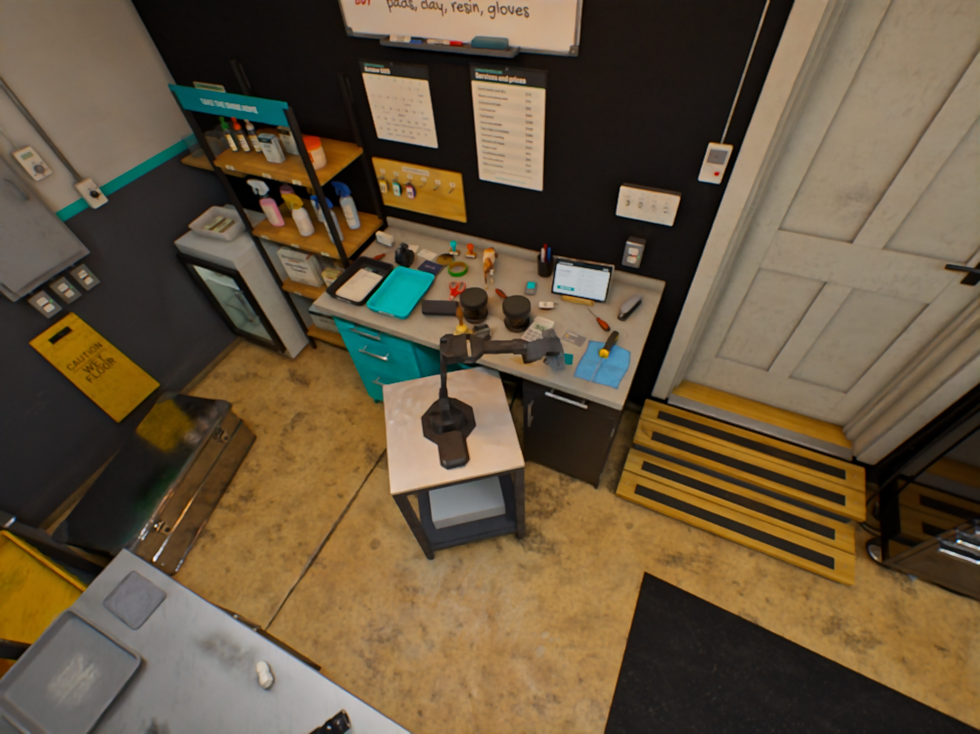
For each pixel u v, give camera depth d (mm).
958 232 1515
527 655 1944
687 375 2503
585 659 1923
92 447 2520
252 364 3076
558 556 2187
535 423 2119
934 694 1780
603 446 2010
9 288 1922
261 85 2124
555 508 2333
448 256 2217
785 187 1626
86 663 1233
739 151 1475
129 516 2079
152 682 1199
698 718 1777
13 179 1834
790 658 1878
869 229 1609
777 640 1919
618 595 2066
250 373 3028
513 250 2172
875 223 1587
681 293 1962
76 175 2085
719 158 1495
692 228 1731
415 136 1956
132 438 2344
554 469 2467
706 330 2228
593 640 1964
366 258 2206
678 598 2040
